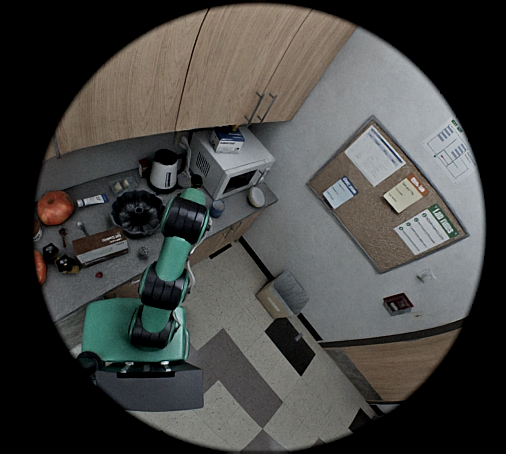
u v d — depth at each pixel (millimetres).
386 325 1464
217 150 1124
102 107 470
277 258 2012
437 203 941
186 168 1329
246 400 1551
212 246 1652
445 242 978
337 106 1088
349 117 1073
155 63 468
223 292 1949
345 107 1062
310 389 1833
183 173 1297
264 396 1628
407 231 1102
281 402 1658
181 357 576
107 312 541
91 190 959
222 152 1157
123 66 415
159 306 422
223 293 1944
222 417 1405
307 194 1475
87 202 894
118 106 502
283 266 2002
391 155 1004
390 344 1492
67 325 760
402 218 1095
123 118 545
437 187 909
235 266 2148
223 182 1147
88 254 720
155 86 529
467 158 763
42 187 771
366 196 1188
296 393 1757
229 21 479
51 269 710
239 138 1125
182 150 1317
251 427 1444
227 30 505
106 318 532
